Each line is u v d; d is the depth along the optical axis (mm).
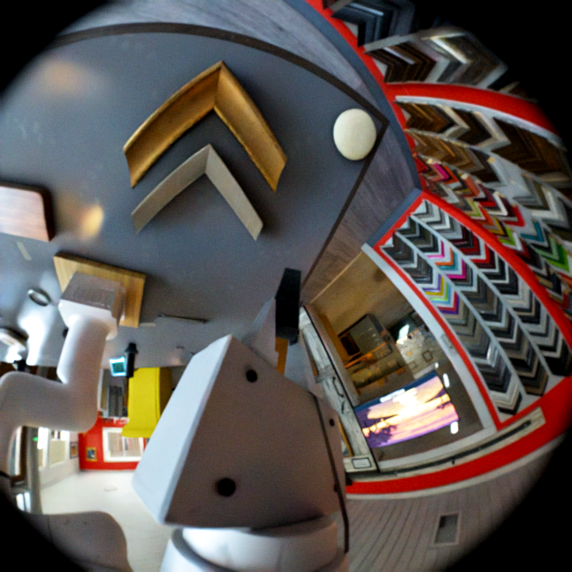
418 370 5565
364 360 3948
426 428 729
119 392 3129
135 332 434
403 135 712
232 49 77
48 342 314
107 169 142
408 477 712
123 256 254
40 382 96
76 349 171
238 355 72
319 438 75
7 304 151
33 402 71
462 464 414
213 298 427
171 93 104
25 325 223
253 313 538
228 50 77
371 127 173
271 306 155
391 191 1225
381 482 873
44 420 74
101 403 1698
